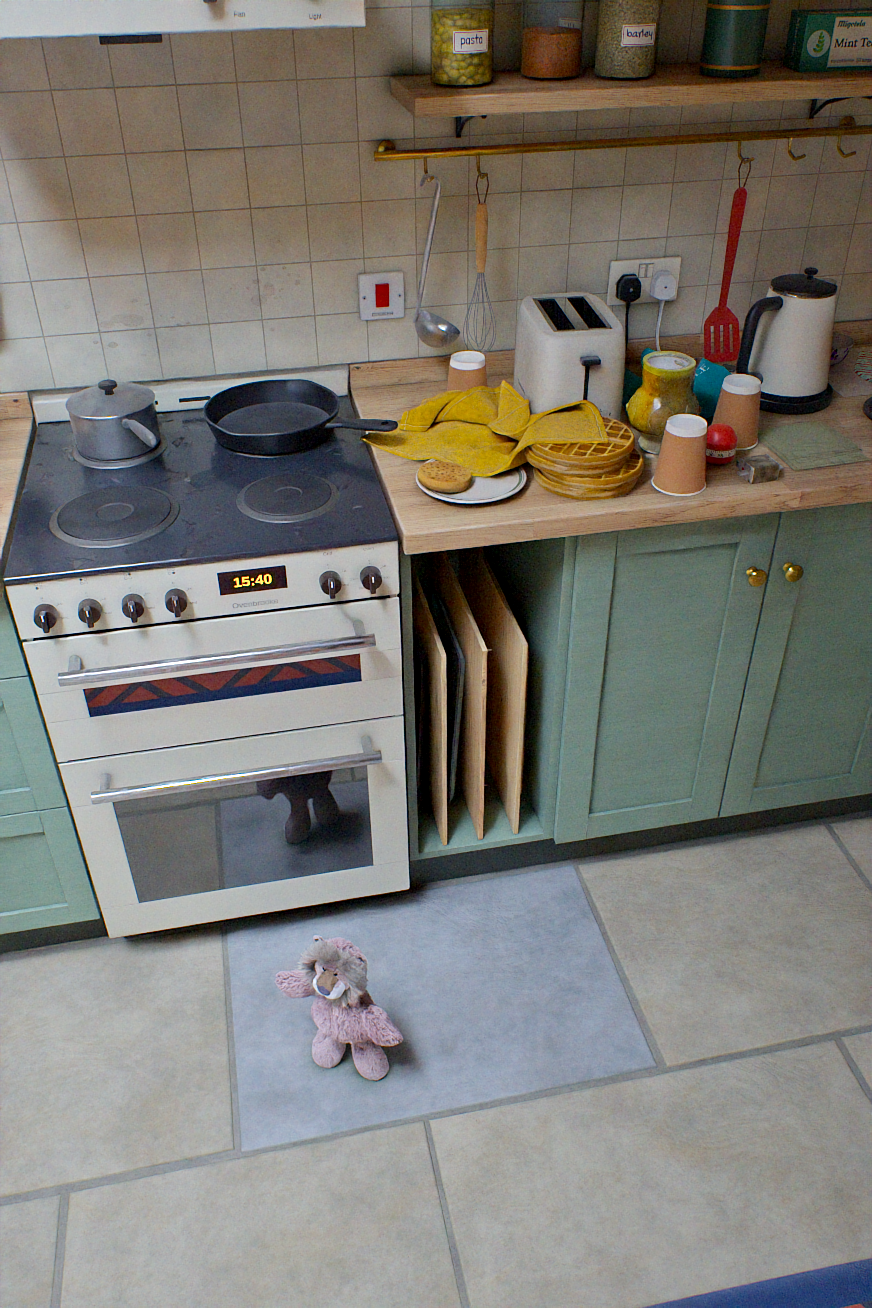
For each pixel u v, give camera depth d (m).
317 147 1.860
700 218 2.072
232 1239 1.681
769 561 1.872
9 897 1.980
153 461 1.880
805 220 2.118
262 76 1.779
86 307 1.937
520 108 1.680
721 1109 1.849
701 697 2.043
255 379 2.065
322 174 1.887
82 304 1.932
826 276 2.197
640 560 1.823
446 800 2.096
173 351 2.015
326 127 1.844
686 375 1.777
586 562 1.793
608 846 2.321
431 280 2.036
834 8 1.900
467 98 1.656
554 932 2.162
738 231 2.011
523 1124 1.831
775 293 1.932
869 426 1.956
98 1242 1.679
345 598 1.715
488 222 1.994
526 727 2.226
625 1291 1.613
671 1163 1.773
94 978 2.083
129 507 1.731
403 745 1.916
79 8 1.293
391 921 2.189
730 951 2.120
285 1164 1.778
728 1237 1.676
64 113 1.752
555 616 1.900
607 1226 1.691
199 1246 1.673
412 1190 1.741
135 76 1.742
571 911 2.205
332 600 1.712
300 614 1.708
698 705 2.054
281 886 2.064
